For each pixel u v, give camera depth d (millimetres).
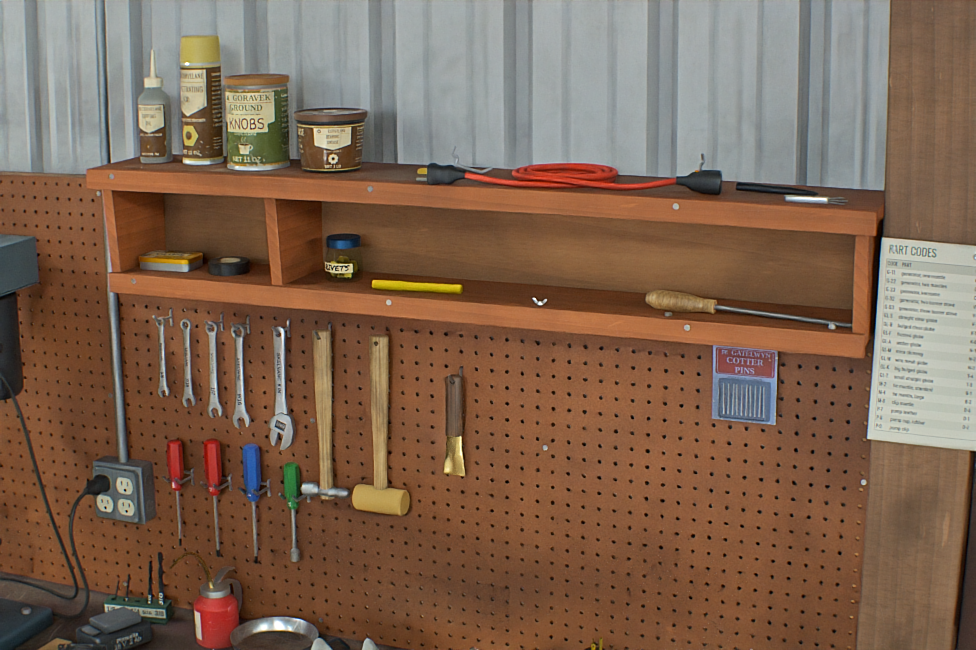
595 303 2257
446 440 2512
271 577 2695
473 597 2557
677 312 2200
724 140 2303
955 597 2140
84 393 2758
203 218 2573
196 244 2589
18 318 2657
